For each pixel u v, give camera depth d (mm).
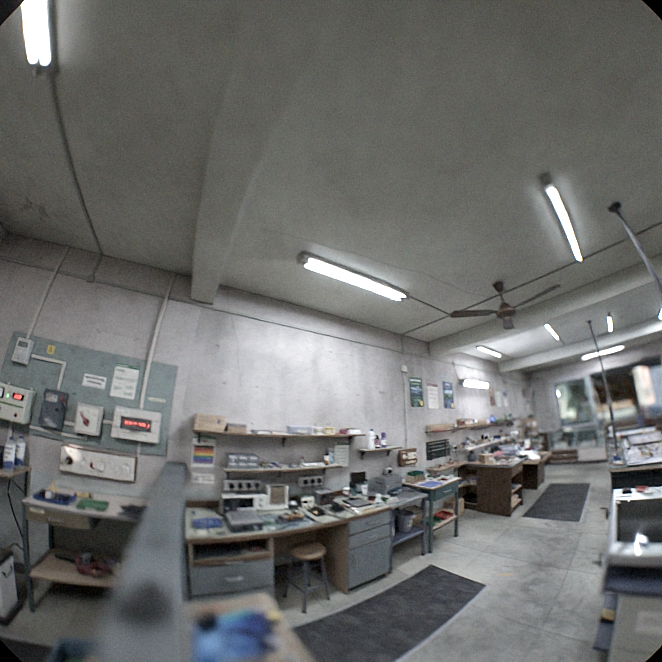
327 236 1745
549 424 6080
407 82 749
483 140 948
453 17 468
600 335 3560
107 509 1066
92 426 1325
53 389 1261
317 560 1915
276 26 439
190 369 1982
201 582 1030
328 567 1753
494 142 943
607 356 4949
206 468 1793
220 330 2239
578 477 3309
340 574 1602
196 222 1548
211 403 1998
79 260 1604
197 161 1100
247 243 1803
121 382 1605
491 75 644
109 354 1602
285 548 1828
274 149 1085
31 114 532
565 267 1804
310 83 774
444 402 3815
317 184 1311
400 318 3121
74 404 1336
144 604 247
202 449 1829
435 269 2081
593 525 1632
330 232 1705
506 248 1714
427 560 1922
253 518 1447
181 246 1780
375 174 1234
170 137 934
